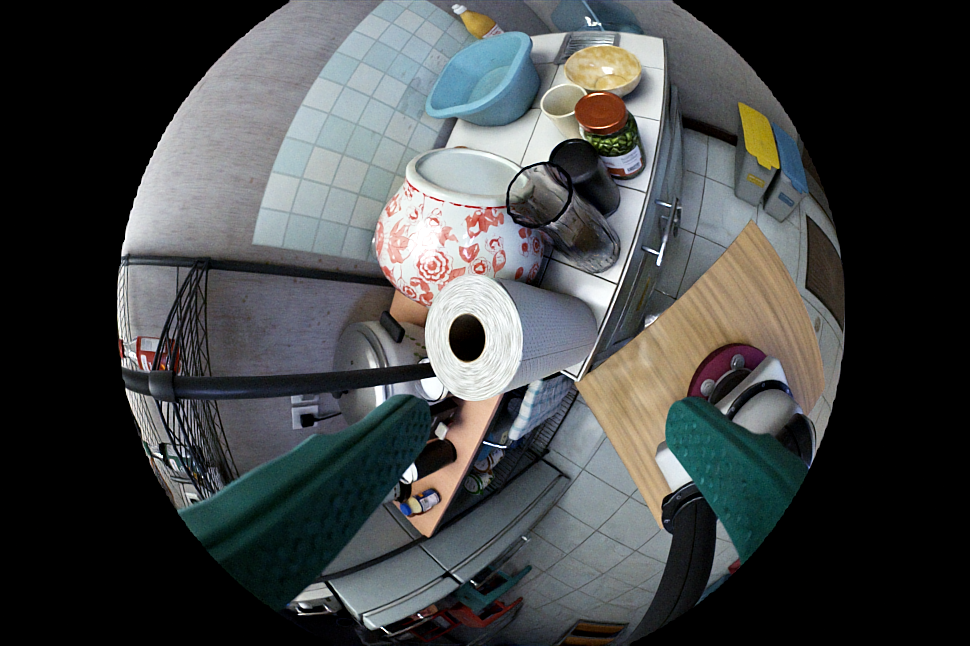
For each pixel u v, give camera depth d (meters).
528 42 0.320
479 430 0.508
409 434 0.068
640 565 0.793
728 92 0.381
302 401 0.601
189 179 0.213
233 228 0.347
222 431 0.399
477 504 0.807
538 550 1.206
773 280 0.240
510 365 0.208
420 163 0.311
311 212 0.468
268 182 0.367
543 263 0.441
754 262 0.266
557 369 0.300
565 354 0.283
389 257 0.317
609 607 0.771
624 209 0.356
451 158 0.333
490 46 0.403
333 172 0.464
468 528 0.731
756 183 0.510
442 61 0.480
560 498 1.180
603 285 0.379
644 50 0.277
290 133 0.350
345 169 0.480
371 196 0.556
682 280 0.915
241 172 0.311
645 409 0.383
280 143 0.346
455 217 0.278
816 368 0.145
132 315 0.139
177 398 0.094
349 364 0.459
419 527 0.631
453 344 0.250
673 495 0.191
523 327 0.204
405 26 0.352
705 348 0.326
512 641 1.104
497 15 0.462
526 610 1.146
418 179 0.274
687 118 0.745
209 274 0.332
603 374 0.436
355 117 0.432
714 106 0.537
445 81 0.474
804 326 0.184
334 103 0.380
